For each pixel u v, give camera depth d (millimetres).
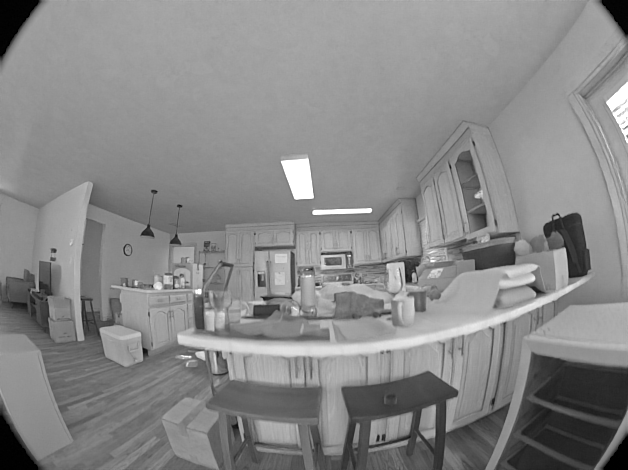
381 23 778
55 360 676
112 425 513
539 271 577
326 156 2331
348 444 662
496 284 596
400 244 3747
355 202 3890
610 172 332
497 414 738
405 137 1939
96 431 360
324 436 759
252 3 619
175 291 2632
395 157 2340
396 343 532
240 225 4985
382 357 857
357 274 5322
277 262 4598
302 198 3397
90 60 458
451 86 1182
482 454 470
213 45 842
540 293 619
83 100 718
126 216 3633
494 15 459
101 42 400
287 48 974
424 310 865
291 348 536
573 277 622
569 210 762
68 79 436
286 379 831
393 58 1035
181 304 2766
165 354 2099
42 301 1052
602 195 439
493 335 829
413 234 3547
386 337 569
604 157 357
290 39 908
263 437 750
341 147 2157
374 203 3964
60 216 1778
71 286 1539
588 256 529
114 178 2041
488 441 545
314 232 5214
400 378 812
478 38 685
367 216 4834
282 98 1425
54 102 487
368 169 2651
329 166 2563
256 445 701
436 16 642
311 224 5246
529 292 583
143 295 2034
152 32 570
